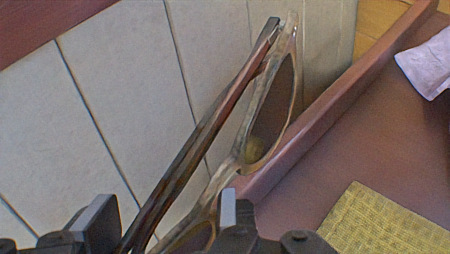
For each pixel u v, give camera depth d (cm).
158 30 29.0
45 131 24.6
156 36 29.1
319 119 30.1
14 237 25.5
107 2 23.8
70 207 28.9
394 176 29.0
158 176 36.1
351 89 32.9
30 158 24.4
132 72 28.7
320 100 31.1
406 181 28.6
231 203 14.4
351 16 54.1
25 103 22.6
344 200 26.4
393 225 24.9
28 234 26.5
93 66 25.7
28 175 24.8
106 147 29.8
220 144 42.0
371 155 30.6
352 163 30.2
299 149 29.6
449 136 31.4
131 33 27.1
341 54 56.8
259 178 26.4
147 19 27.7
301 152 30.1
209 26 33.1
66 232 11.8
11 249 10.6
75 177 28.2
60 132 25.6
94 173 29.6
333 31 51.6
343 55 57.5
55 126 25.1
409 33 39.7
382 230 24.9
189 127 36.7
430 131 31.9
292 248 10.8
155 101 31.8
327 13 48.3
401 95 35.2
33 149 24.4
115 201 15.7
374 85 36.4
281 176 29.1
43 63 22.6
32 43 20.9
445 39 38.1
